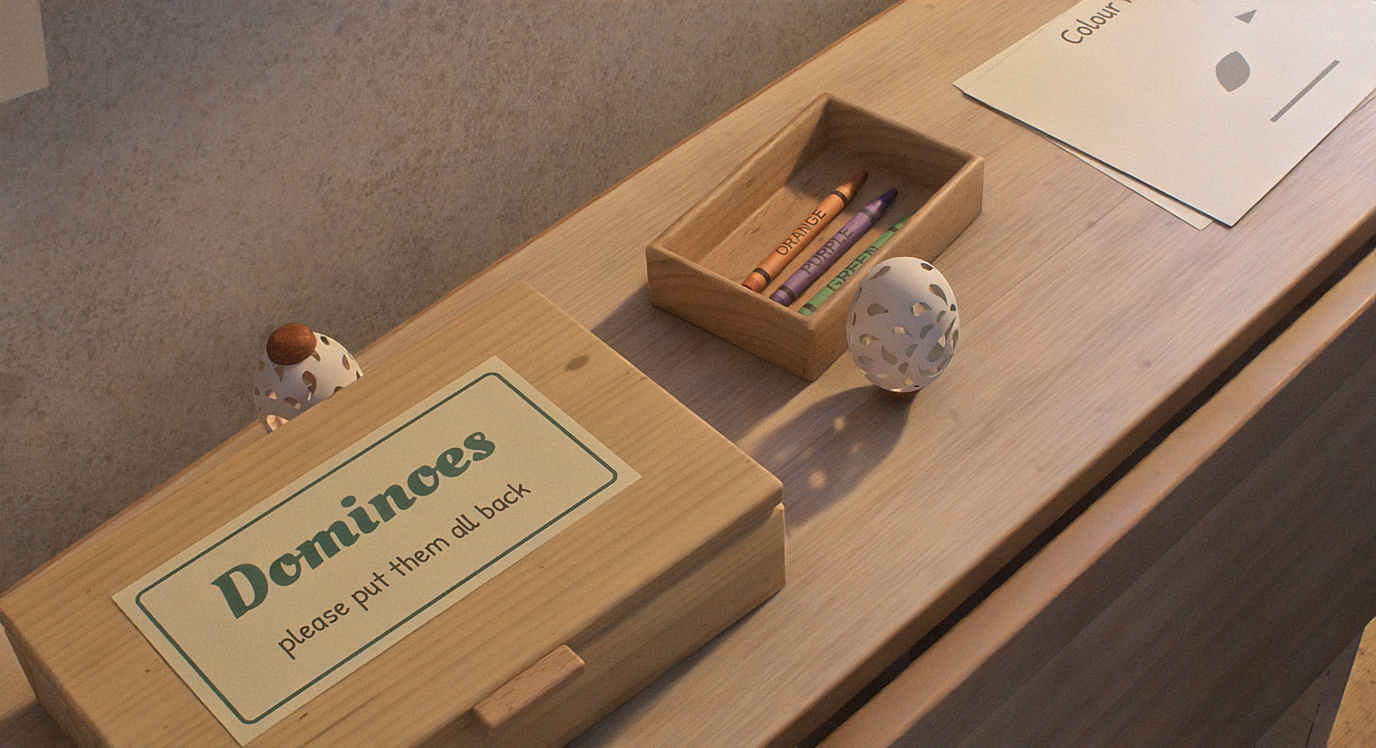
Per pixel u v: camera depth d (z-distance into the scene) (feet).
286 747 2.192
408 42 2.897
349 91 2.865
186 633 2.303
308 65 2.784
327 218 2.963
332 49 2.800
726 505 2.395
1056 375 2.773
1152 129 3.110
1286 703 3.747
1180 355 2.787
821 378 2.792
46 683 2.322
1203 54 3.234
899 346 2.622
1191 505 2.804
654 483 2.424
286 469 2.470
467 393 2.539
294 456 2.483
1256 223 2.962
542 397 2.527
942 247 2.938
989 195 3.030
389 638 2.286
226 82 2.694
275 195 2.866
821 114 3.041
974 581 2.584
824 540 2.598
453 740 2.243
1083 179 3.045
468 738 2.256
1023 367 2.786
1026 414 2.727
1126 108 3.148
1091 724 2.975
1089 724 2.969
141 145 2.644
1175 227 2.964
